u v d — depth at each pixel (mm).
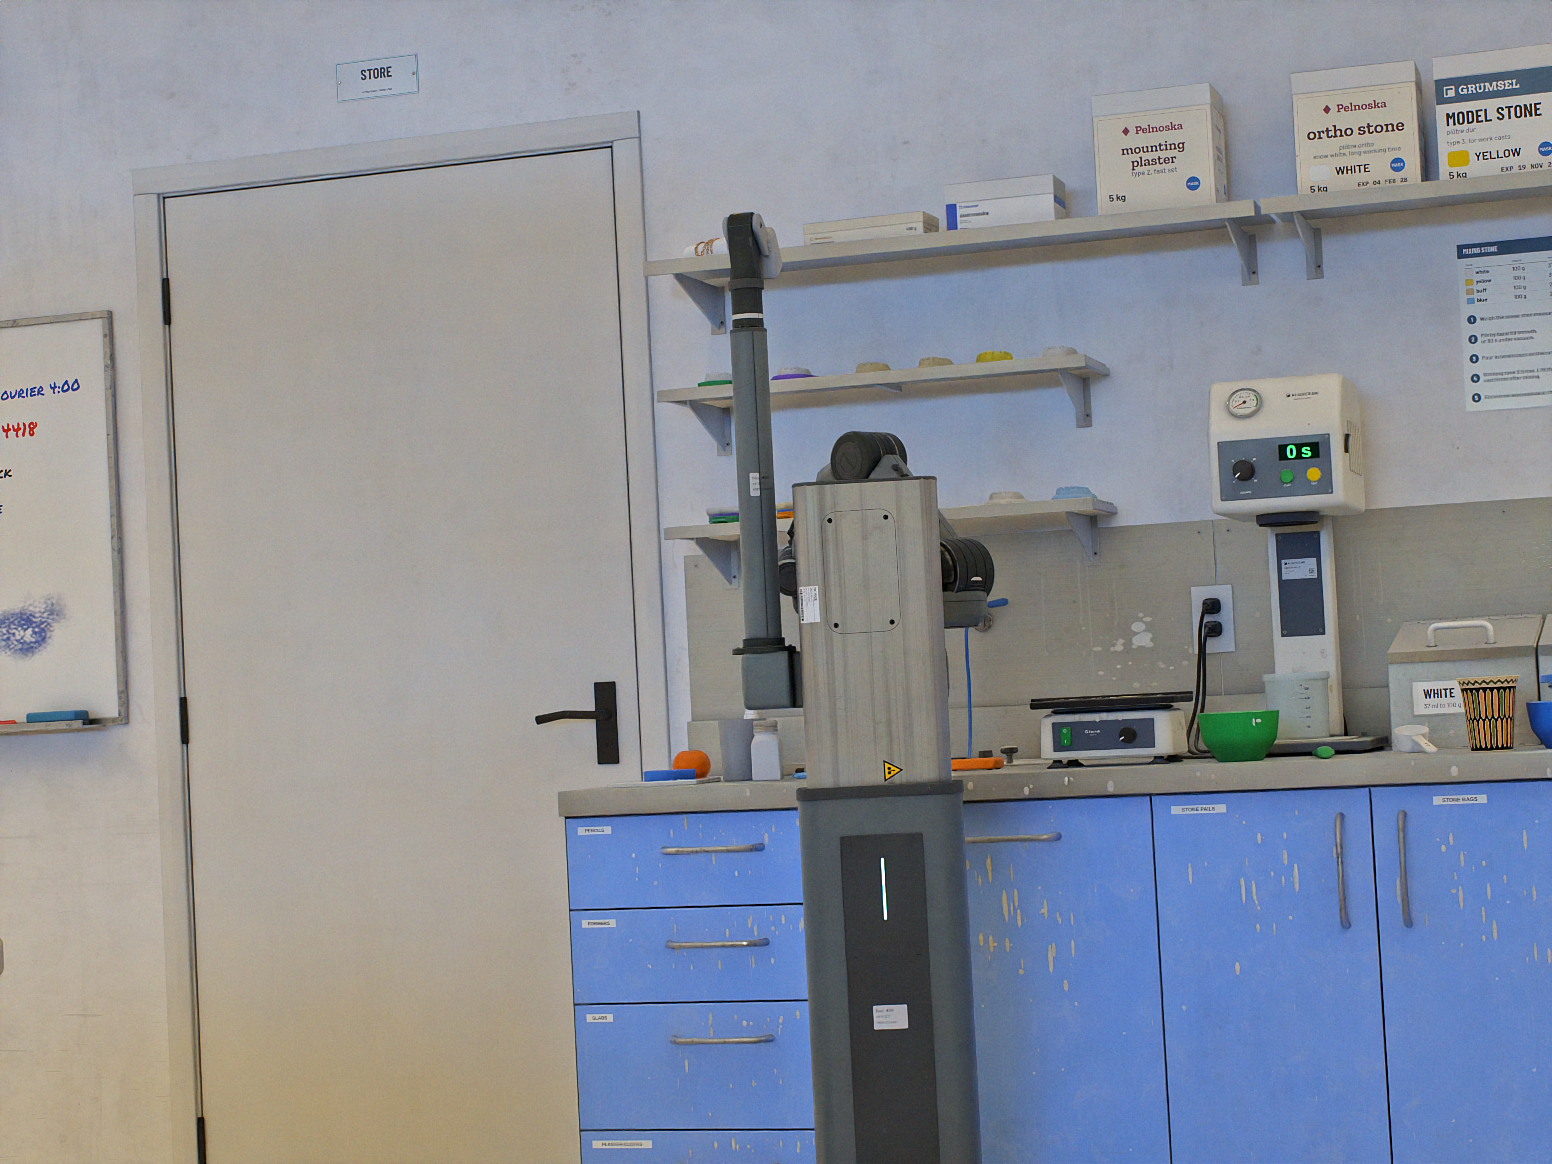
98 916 5692
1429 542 4916
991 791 4478
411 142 5507
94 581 5698
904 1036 3989
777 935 4605
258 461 5609
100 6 5737
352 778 5532
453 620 5475
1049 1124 4463
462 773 5462
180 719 5641
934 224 5080
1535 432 4871
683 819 4658
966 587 4259
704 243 5168
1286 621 4809
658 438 5354
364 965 5515
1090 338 5109
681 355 5344
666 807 4642
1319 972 4342
